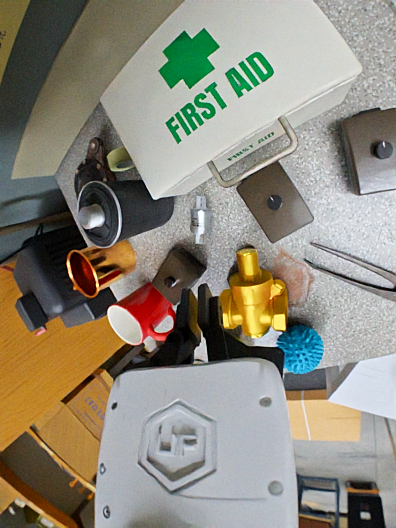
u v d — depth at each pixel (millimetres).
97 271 302
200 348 389
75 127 316
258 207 213
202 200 260
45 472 823
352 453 1336
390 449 1114
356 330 232
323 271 224
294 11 93
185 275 294
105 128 305
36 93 207
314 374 1265
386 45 106
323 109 156
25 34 126
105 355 836
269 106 138
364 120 130
